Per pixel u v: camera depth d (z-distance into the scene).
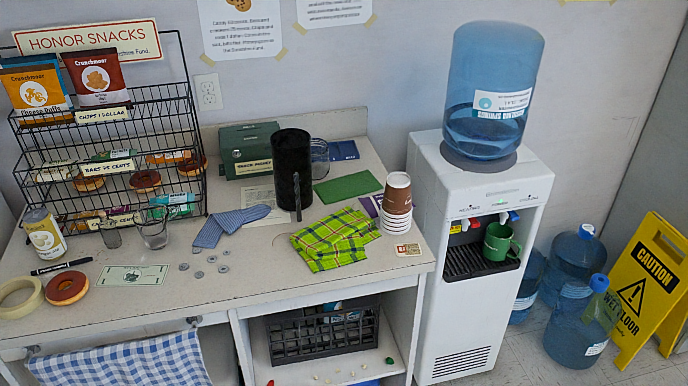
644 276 1.794
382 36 1.439
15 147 1.364
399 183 1.151
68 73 1.283
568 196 2.065
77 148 1.386
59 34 1.175
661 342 1.939
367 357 1.485
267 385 1.402
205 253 1.163
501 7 1.475
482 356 1.806
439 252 1.408
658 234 1.781
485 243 1.506
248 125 1.437
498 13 1.485
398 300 1.425
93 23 1.181
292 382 1.418
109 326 1.015
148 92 1.368
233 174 1.392
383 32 1.433
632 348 1.844
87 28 1.184
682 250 1.646
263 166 1.400
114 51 1.199
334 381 1.420
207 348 1.580
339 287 1.116
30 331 0.979
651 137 1.892
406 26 1.439
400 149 1.702
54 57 1.177
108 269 1.118
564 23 1.561
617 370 1.903
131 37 1.222
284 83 1.453
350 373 1.441
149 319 1.031
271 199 1.329
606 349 1.982
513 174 1.326
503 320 1.695
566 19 1.554
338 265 1.127
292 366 1.460
